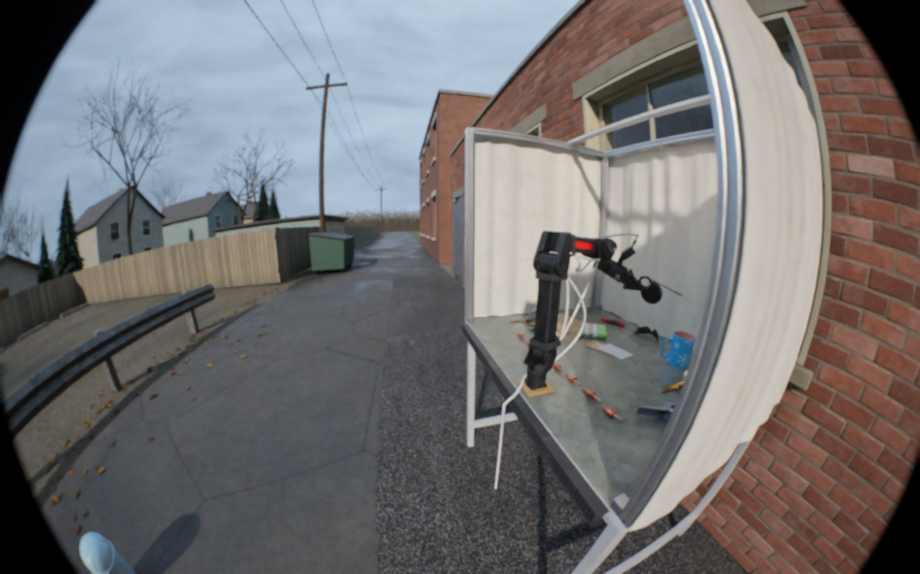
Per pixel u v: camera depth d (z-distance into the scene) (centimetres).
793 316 32.3
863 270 23.0
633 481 41.8
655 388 72.9
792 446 45.8
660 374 80.6
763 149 15.6
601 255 81.0
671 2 61.1
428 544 94.8
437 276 740.6
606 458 49.4
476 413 196.4
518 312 149.2
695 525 79.3
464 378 245.8
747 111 14.3
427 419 188.5
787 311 28.2
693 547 67.8
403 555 87.7
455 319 403.7
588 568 40.0
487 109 364.5
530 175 129.7
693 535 74.3
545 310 71.6
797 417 47.1
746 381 26.7
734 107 15.1
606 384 78.4
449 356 288.6
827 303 39.4
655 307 116.9
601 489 41.6
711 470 36.7
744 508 58.0
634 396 70.5
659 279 113.4
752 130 14.9
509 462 148.2
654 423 57.6
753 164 15.9
